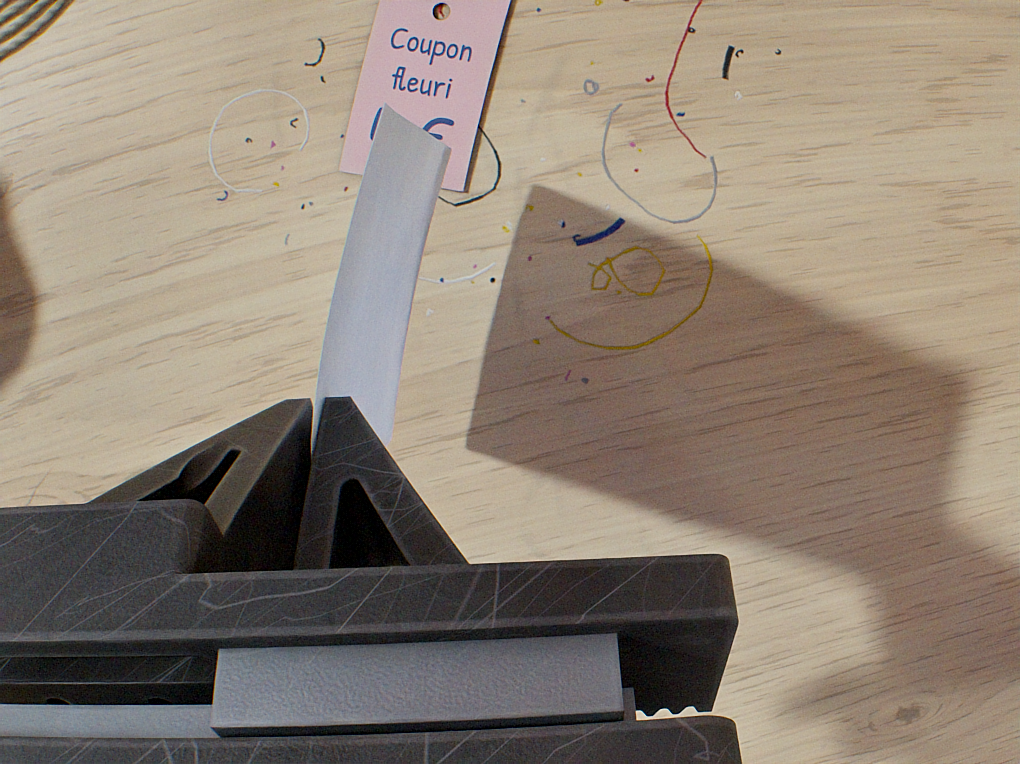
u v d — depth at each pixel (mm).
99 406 192
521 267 223
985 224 263
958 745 322
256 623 71
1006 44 246
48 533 68
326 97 191
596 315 234
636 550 259
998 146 256
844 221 249
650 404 247
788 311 252
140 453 200
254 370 206
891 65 238
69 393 187
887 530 284
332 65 189
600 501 251
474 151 210
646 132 223
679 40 217
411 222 167
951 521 291
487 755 71
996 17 242
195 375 200
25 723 64
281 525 102
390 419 203
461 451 233
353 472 111
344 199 202
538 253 224
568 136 216
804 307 253
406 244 169
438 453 231
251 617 71
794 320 253
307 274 204
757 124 232
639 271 234
